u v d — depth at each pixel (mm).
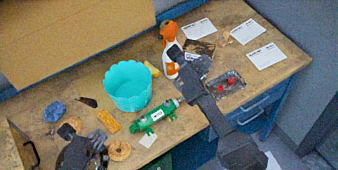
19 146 985
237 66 1303
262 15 1585
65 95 1276
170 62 1188
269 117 1788
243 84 1246
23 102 1270
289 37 1487
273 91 1417
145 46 1401
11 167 915
